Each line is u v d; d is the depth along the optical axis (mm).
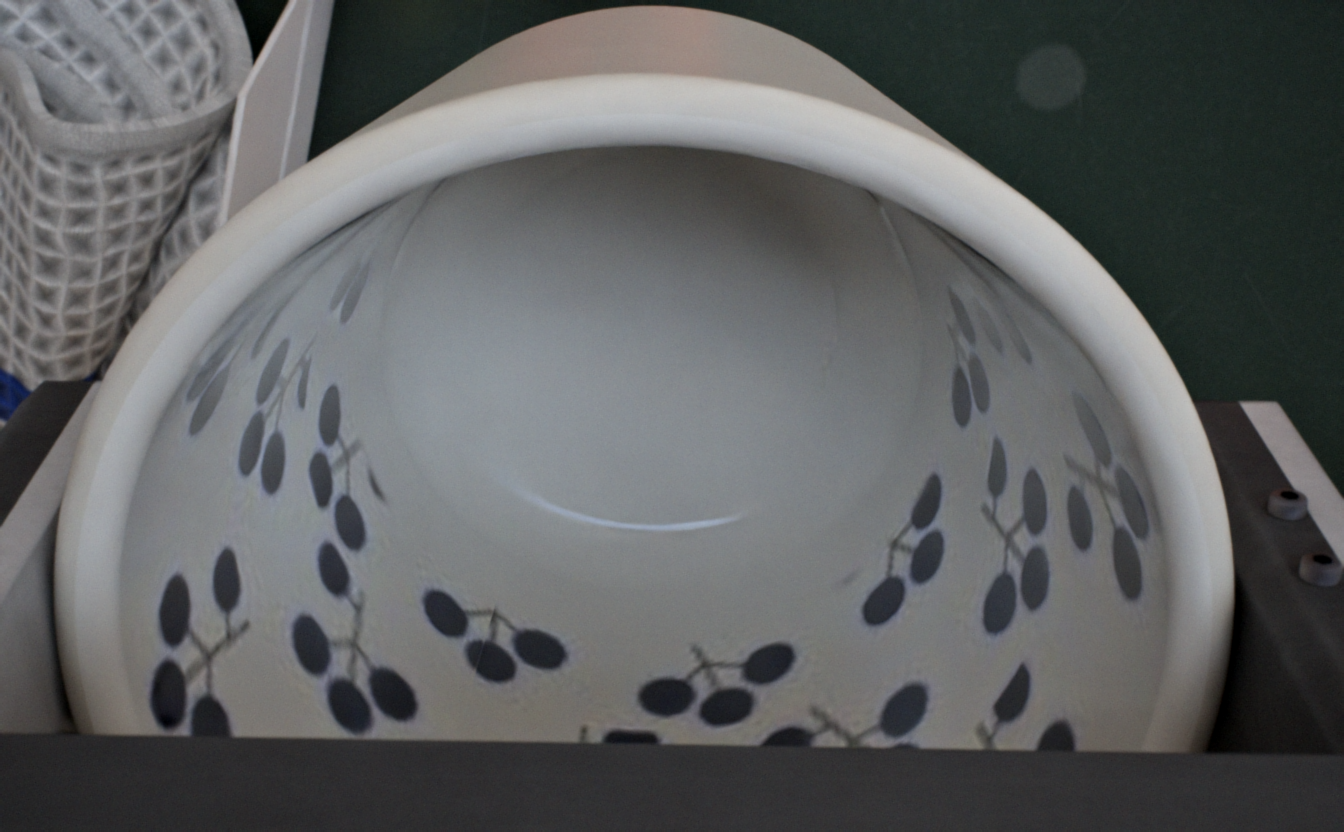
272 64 306
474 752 92
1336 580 127
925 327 182
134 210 369
